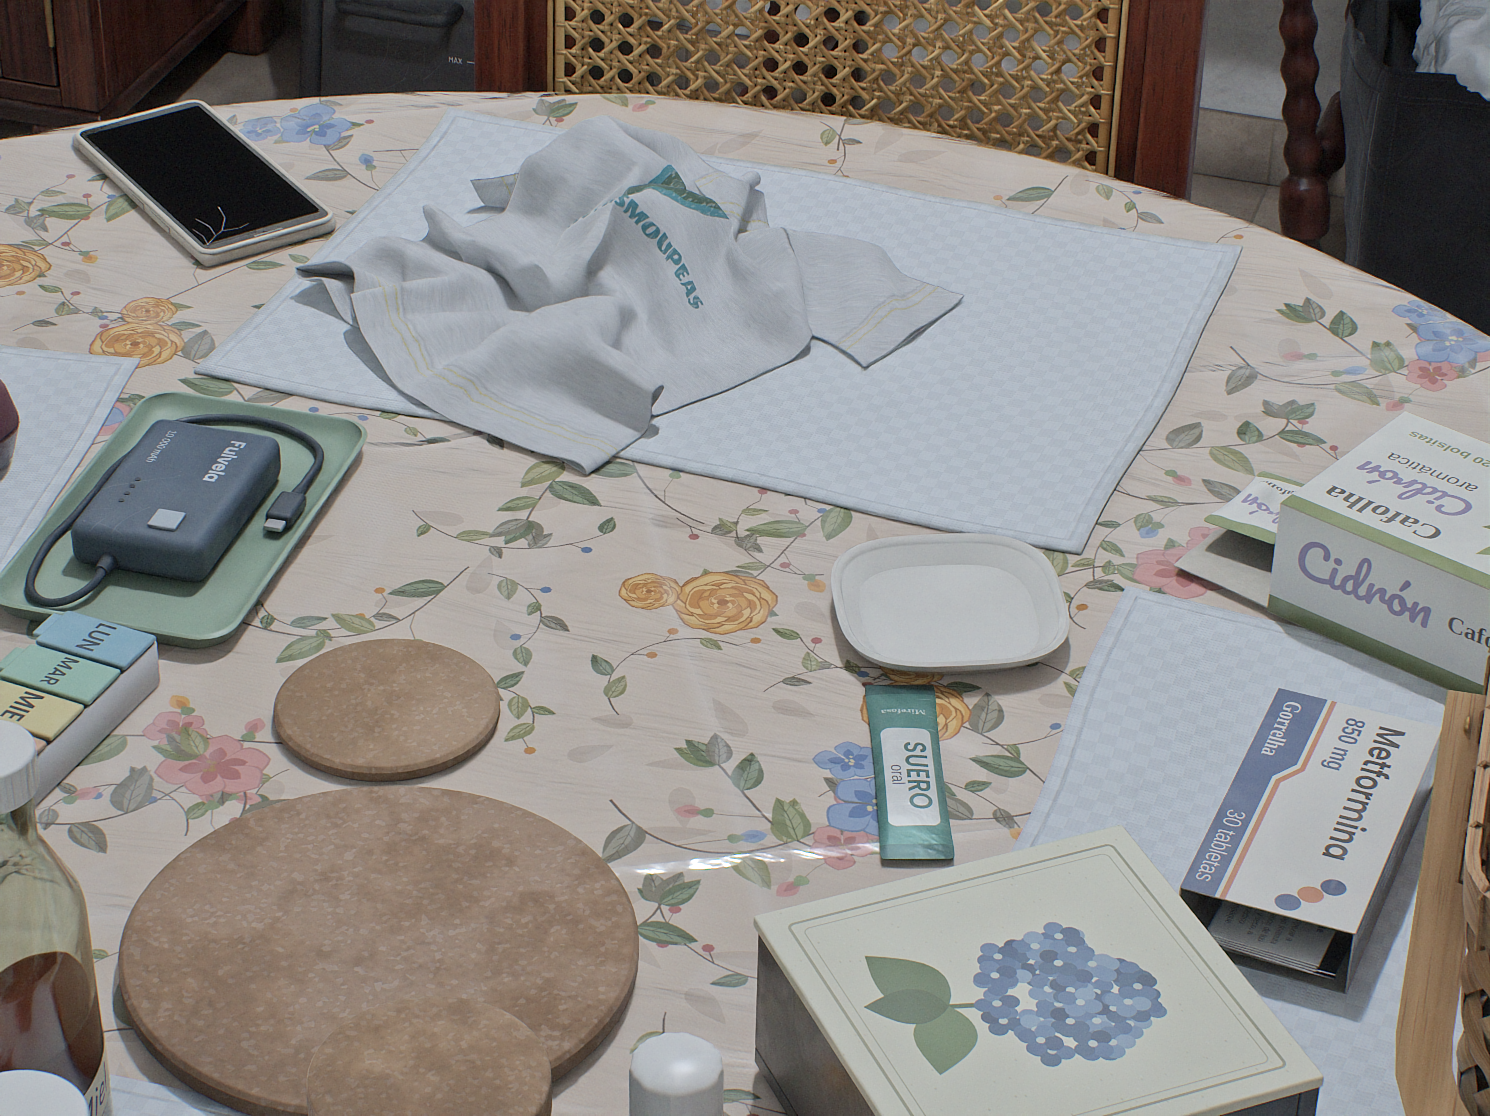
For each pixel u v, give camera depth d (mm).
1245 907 1356
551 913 1356
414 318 1722
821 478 1631
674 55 2024
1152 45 1947
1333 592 1518
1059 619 1523
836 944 1251
